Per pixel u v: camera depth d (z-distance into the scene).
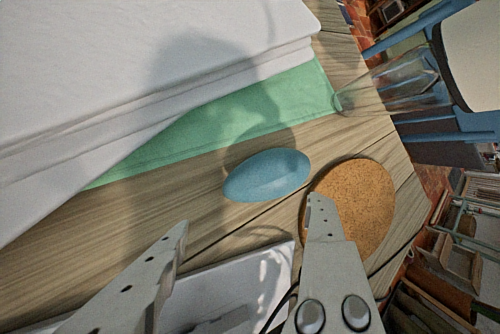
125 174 0.113
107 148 0.095
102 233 0.104
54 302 0.090
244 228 0.151
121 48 0.082
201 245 0.131
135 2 0.088
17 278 0.086
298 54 0.182
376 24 1.914
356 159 0.242
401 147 0.349
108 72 0.078
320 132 0.225
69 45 0.073
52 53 0.070
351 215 0.216
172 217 0.124
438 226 1.784
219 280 0.127
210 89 0.124
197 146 0.140
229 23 0.117
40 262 0.090
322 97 0.238
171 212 0.124
